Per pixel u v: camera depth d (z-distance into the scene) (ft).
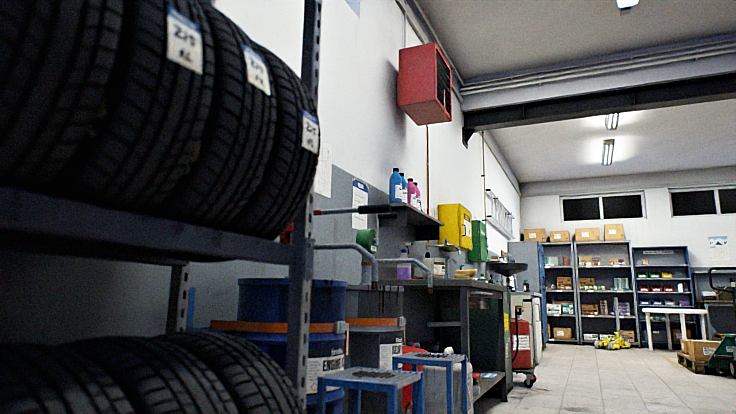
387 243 10.722
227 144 2.893
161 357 2.874
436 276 9.516
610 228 30.628
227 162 2.925
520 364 14.750
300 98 3.632
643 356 24.078
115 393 2.399
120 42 2.329
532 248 26.655
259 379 3.283
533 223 33.915
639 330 29.560
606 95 16.887
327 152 8.418
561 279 31.930
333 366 5.150
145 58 2.319
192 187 2.855
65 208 2.185
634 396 13.450
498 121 18.356
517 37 15.669
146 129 2.381
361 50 10.100
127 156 2.385
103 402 2.286
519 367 14.728
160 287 4.939
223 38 2.972
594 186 32.694
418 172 13.134
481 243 18.014
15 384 2.109
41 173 2.136
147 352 2.878
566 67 17.008
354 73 9.698
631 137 24.785
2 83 1.826
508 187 29.451
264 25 6.936
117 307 4.474
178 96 2.486
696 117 21.992
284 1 7.470
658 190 31.037
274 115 3.267
